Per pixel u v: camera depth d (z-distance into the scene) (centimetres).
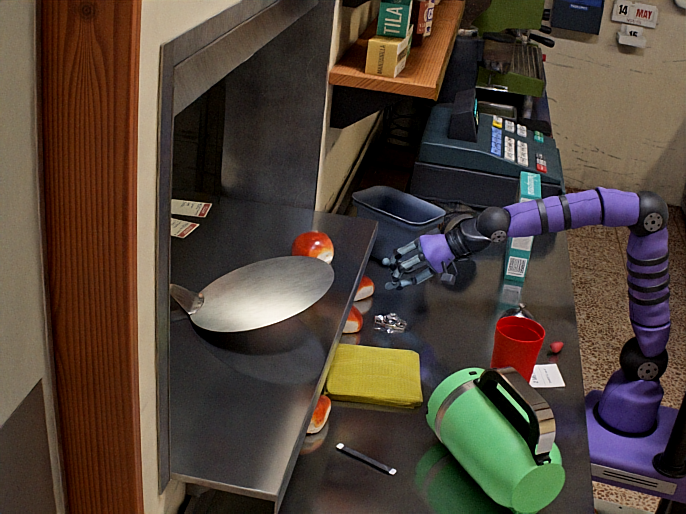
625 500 277.6
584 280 421.3
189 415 124.7
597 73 482.1
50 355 90.2
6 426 81.9
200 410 126.1
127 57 76.2
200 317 147.0
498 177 243.1
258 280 154.6
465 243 183.8
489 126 264.6
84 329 89.7
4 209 75.6
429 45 221.4
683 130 486.9
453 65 314.6
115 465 97.3
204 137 249.0
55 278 87.6
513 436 132.5
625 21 462.9
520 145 255.2
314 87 182.4
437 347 180.1
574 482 145.0
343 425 153.6
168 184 94.6
